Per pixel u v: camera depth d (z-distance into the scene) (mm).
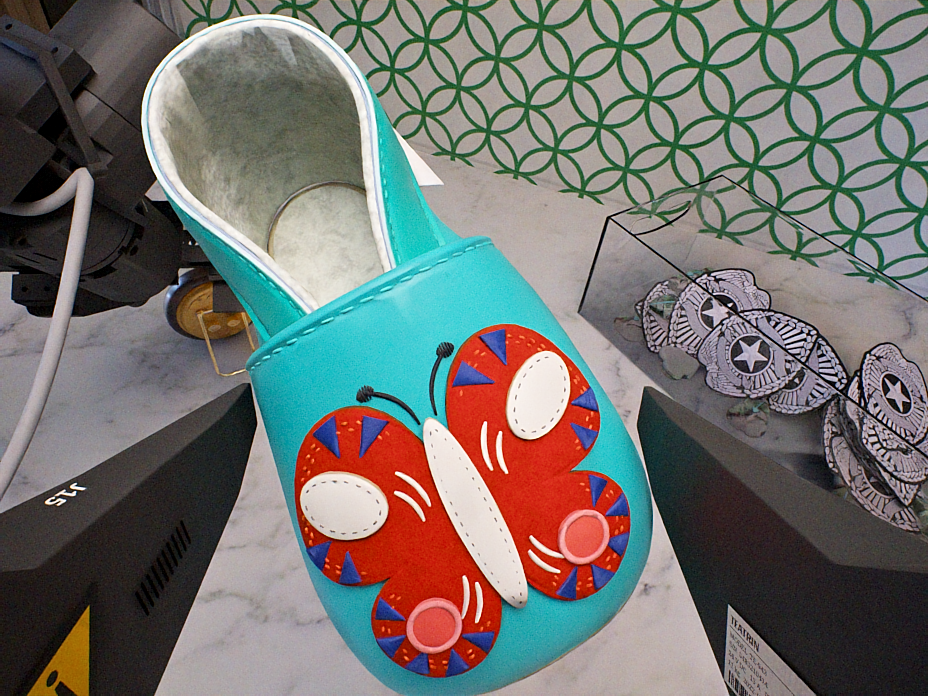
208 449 104
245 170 137
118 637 84
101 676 81
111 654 83
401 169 118
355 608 111
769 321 523
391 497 102
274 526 424
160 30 249
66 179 242
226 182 133
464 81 717
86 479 87
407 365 102
